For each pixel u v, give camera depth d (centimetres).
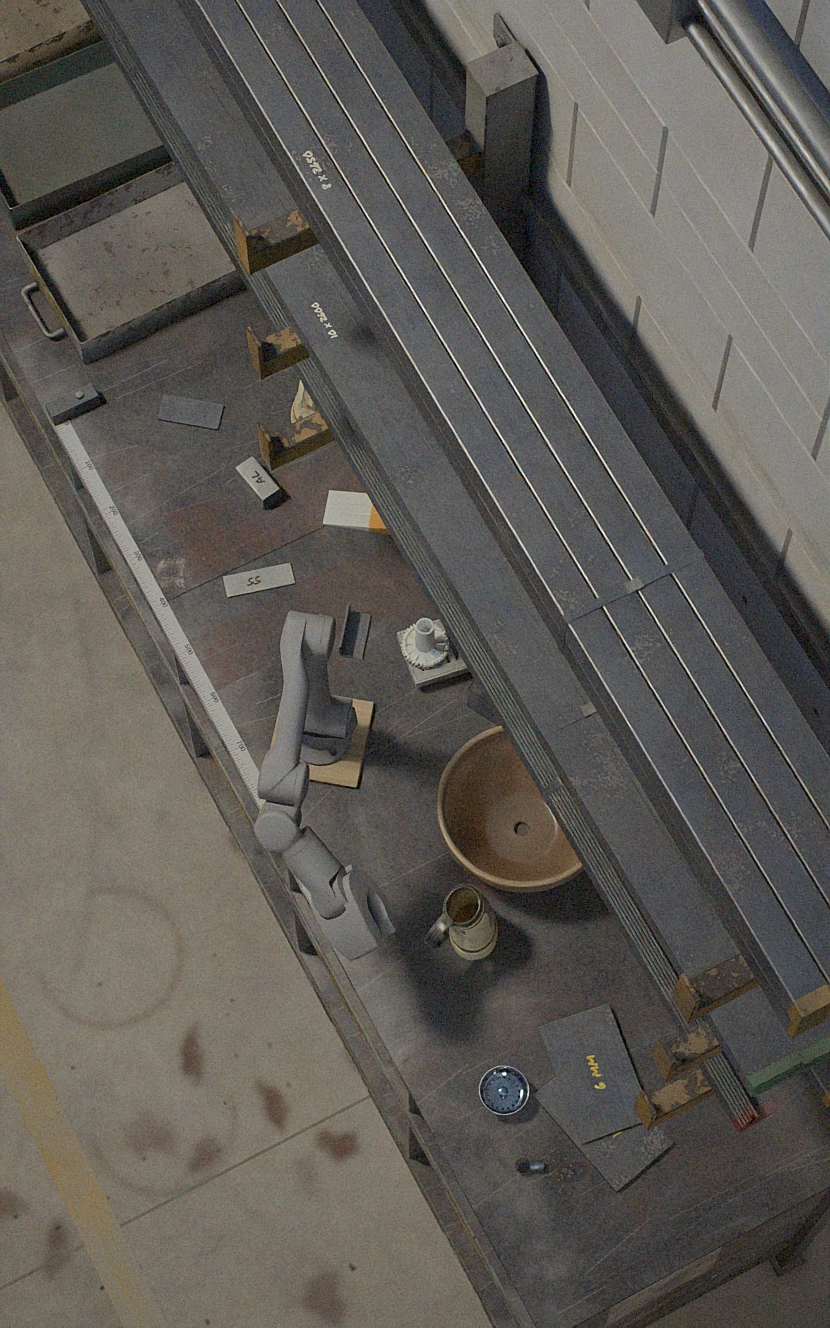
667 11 292.7
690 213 327.2
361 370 381.1
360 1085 503.4
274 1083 503.6
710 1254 423.5
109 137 481.9
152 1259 490.8
